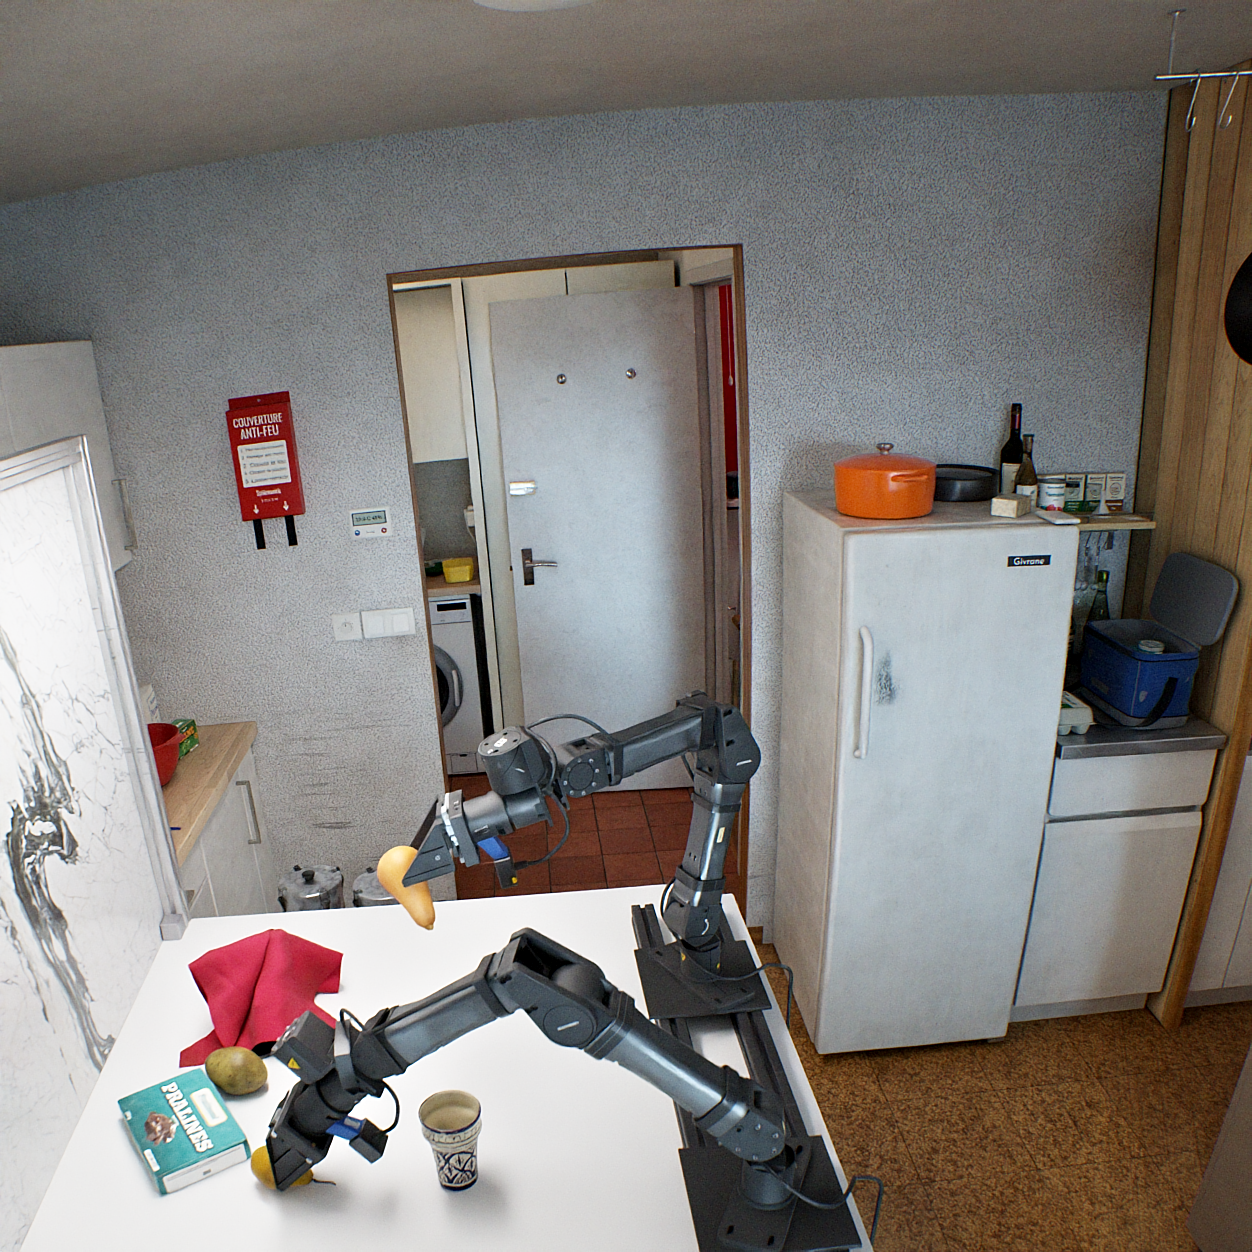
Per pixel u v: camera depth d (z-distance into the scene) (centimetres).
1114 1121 240.0
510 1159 137.6
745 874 326.0
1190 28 169.8
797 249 245.9
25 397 228.0
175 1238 130.0
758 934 332.3
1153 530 256.5
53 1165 142.9
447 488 482.9
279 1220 131.6
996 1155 237.5
